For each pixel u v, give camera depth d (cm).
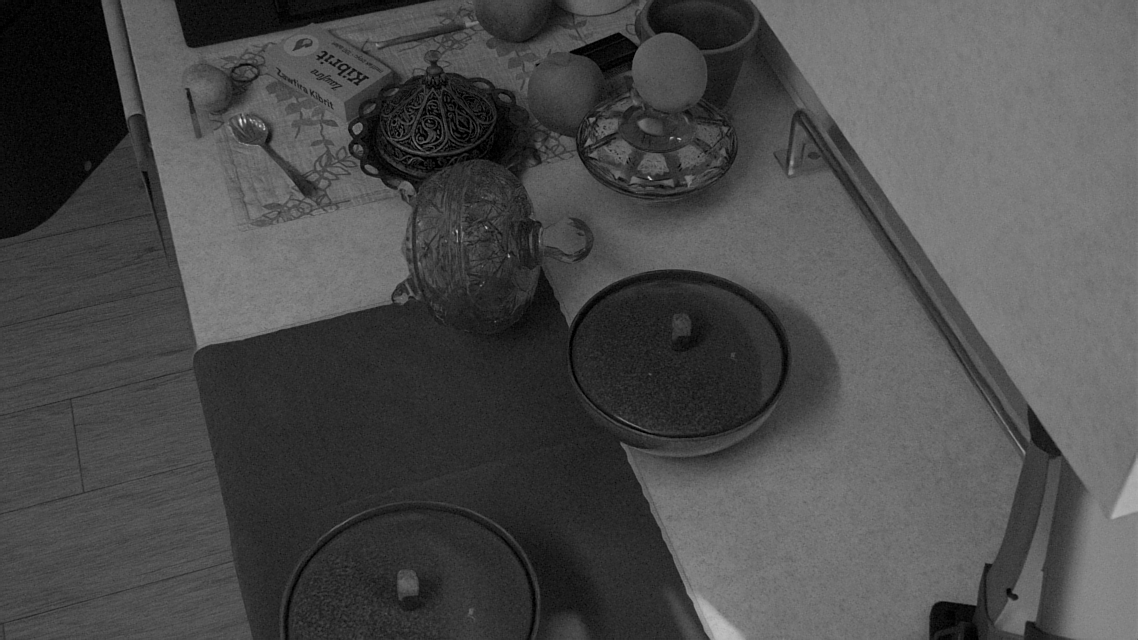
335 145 147.3
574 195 142.6
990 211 54.0
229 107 151.1
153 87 153.4
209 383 126.8
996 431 123.8
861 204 131.5
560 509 118.5
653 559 115.4
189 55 156.8
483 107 141.9
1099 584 75.1
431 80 138.8
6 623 214.9
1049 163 49.5
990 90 52.0
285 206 141.5
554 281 135.1
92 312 255.0
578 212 141.1
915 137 58.2
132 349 249.4
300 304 133.3
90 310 255.3
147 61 156.2
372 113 146.5
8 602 217.2
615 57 155.5
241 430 123.5
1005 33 50.2
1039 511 87.2
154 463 233.8
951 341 121.0
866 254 137.4
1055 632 76.0
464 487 120.0
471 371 128.0
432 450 122.4
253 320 132.0
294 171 143.6
